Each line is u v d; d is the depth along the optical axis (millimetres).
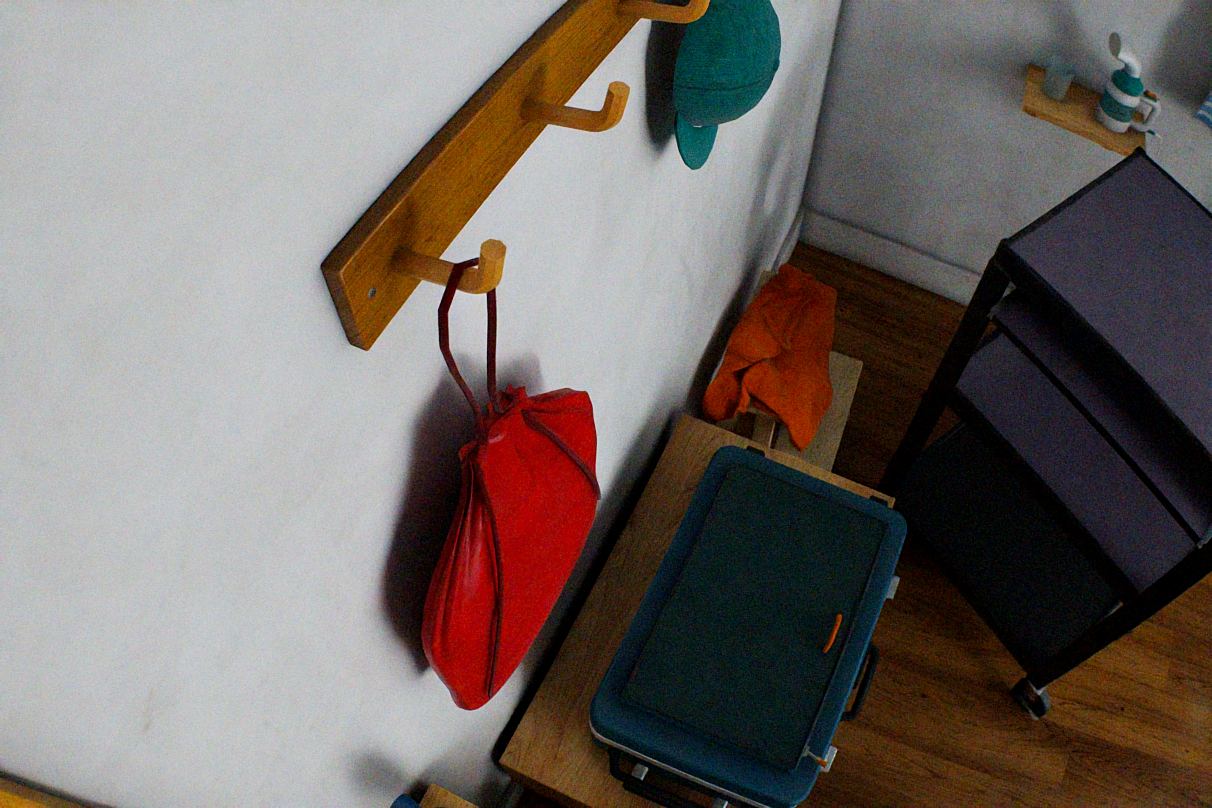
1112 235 1347
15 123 256
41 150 274
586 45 684
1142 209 1390
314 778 744
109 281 339
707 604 1317
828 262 2698
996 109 2028
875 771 1830
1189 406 1143
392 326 606
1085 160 1990
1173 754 1765
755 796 1198
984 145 2135
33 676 354
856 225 2599
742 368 1857
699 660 1266
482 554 718
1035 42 1813
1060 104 1774
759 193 1838
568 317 962
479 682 857
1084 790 1747
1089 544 1430
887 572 1373
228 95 365
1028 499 2004
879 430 2352
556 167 770
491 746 1413
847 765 1843
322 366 538
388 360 618
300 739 689
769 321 1947
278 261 455
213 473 464
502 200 694
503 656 882
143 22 296
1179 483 1167
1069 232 1347
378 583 740
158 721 476
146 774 475
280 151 419
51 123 274
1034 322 1348
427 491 772
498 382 839
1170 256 1324
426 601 713
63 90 272
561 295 913
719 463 1494
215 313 420
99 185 312
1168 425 1144
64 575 364
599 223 939
